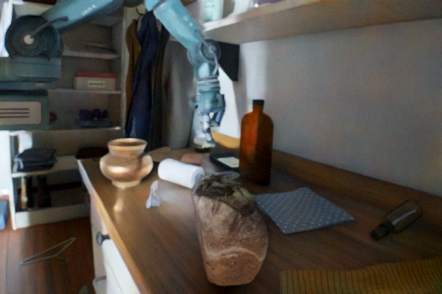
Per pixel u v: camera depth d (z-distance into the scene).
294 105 0.732
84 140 2.312
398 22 0.508
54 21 0.468
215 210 0.307
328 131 0.647
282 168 0.746
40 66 0.470
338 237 0.419
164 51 1.134
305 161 0.683
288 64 0.749
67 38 2.160
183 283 0.304
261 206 0.522
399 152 0.512
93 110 2.193
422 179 0.475
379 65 0.546
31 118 0.524
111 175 0.565
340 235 0.425
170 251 0.367
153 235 0.405
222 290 0.296
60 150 2.196
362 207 0.535
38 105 0.530
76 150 2.276
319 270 0.315
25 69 0.456
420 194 0.463
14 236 1.603
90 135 2.340
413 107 0.492
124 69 2.095
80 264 1.443
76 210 1.964
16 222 1.708
